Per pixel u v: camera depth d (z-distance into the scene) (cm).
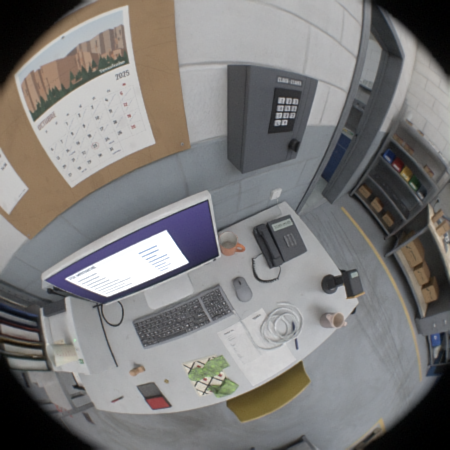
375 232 154.7
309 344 43.8
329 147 64.1
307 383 29.6
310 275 61.1
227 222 76.4
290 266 64.0
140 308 52.5
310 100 27.5
